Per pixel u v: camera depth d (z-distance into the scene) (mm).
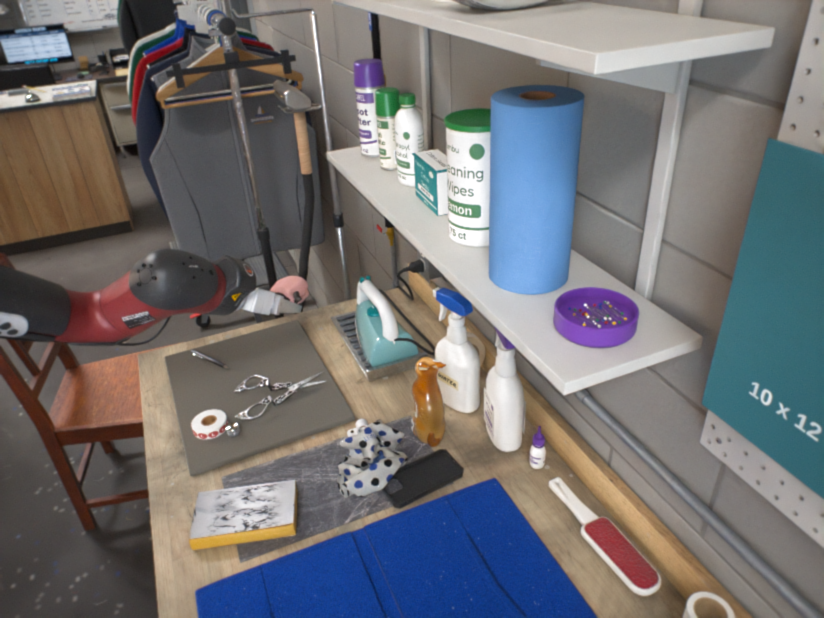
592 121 910
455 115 989
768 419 629
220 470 1223
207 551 1065
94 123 4061
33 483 2455
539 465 1176
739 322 633
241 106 1856
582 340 776
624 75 697
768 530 792
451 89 1308
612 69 551
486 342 1422
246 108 2099
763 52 638
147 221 4627
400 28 1473
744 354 637
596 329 762
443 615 938
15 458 2578
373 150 1442
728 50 591
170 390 1444
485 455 1221
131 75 2448
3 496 2405
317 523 1102
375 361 1432
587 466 1120
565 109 766
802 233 545
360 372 1466
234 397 1391
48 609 1990
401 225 1124
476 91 1209
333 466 1216
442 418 1223
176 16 4410
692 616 823
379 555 1031
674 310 850
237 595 982
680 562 936
